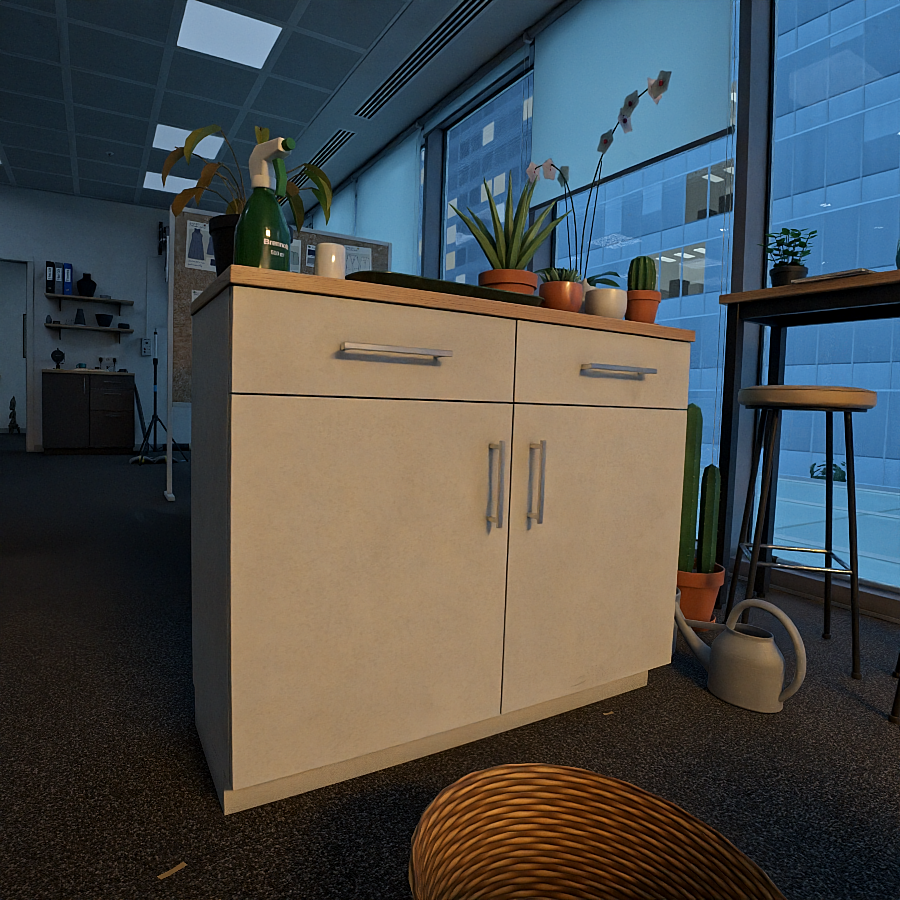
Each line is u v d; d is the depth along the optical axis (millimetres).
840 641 1703
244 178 5871
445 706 1035
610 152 2888
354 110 4415
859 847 865
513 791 745
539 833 741
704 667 1417
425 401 971
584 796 736
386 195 5117
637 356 1219
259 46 3607
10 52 3631
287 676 883
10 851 802
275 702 876
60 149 5171
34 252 6273
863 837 887
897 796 987
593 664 1218
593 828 726
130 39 3521
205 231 3741
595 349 1157
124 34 3465
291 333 850
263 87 4104
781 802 977
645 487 1260
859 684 1424
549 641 1150
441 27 3383
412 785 1010
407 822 916
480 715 1076
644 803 697
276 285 826
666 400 1275
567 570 1160
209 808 926
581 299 1201
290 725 890
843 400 1428
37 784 954
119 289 6732
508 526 1081
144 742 1099
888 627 1821
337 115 4504
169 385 3698
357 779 1021
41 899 725
